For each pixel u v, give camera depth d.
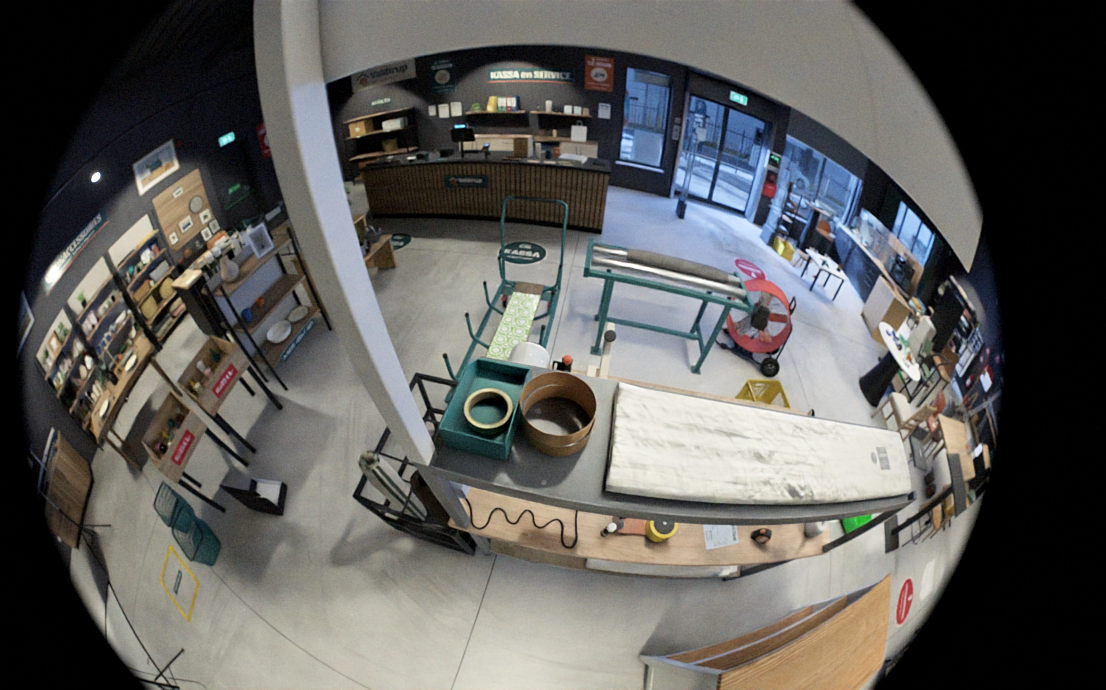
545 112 4.681
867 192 2.988
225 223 3.896
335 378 2.490
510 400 0.639
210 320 2.665
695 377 2.427
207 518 1.495
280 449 2.009
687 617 1.220
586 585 1.457
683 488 0.495
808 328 2.855
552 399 0.673
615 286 3.264
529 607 1.385
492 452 0.564
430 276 3.438
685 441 0.555
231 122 3.019
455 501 0.756
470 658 1.165
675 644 1.112
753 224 4.990
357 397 2.361
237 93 2.755
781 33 0.058
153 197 2.130
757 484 0.472
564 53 3.862
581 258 3.639
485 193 4.021
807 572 1.161
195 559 1.126
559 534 0.918
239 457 1.791
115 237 1.606
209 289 1.656
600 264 2.159
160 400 2.224
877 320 2.591
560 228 4.186
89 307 1.345
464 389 0.651
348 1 0.099
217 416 1.585
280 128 0.153
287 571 1.392
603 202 3.698
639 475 0.519
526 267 3.505
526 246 3.832
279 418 2.200
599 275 2.109
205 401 1.467
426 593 1.431
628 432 0.577
